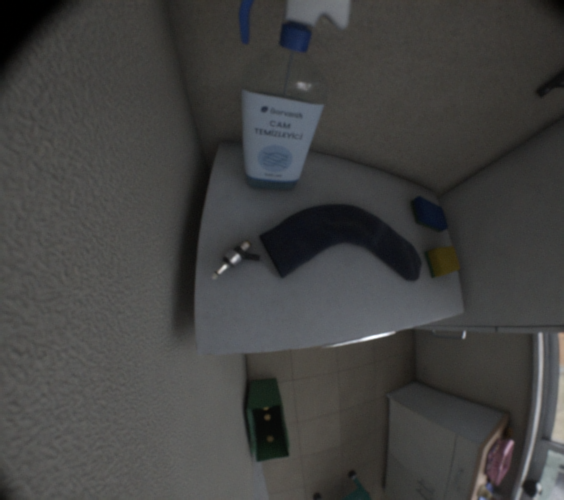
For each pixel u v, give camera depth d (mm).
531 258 220
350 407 1065
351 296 262
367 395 1120
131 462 67
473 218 348
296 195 266
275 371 976
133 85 64
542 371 431
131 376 101
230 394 459
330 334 241
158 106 103
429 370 1143
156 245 157
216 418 293
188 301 250
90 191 63
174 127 144
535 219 202
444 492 488
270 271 232
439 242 369
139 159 104
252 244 231
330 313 247
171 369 171
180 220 214
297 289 239
